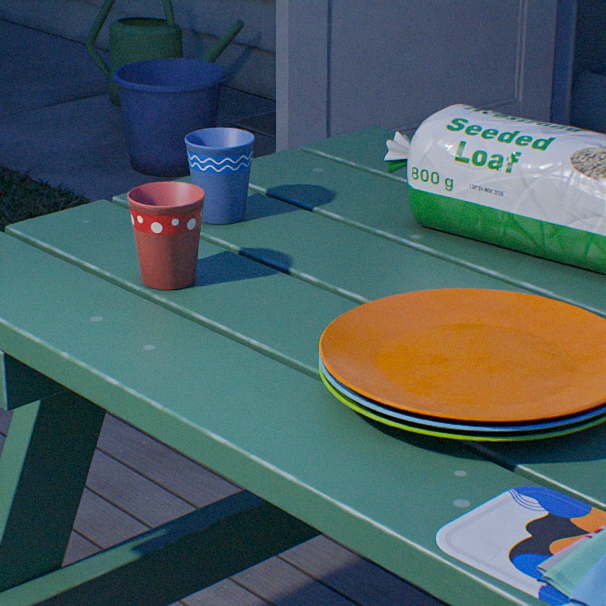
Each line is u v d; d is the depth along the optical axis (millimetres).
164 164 4190
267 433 1314
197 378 1412
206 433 1320
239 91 4977
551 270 1635
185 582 1809
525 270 1636
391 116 3732
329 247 1705
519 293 1476
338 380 1336
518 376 1346
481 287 1596
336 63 3579
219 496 2659
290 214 1802
